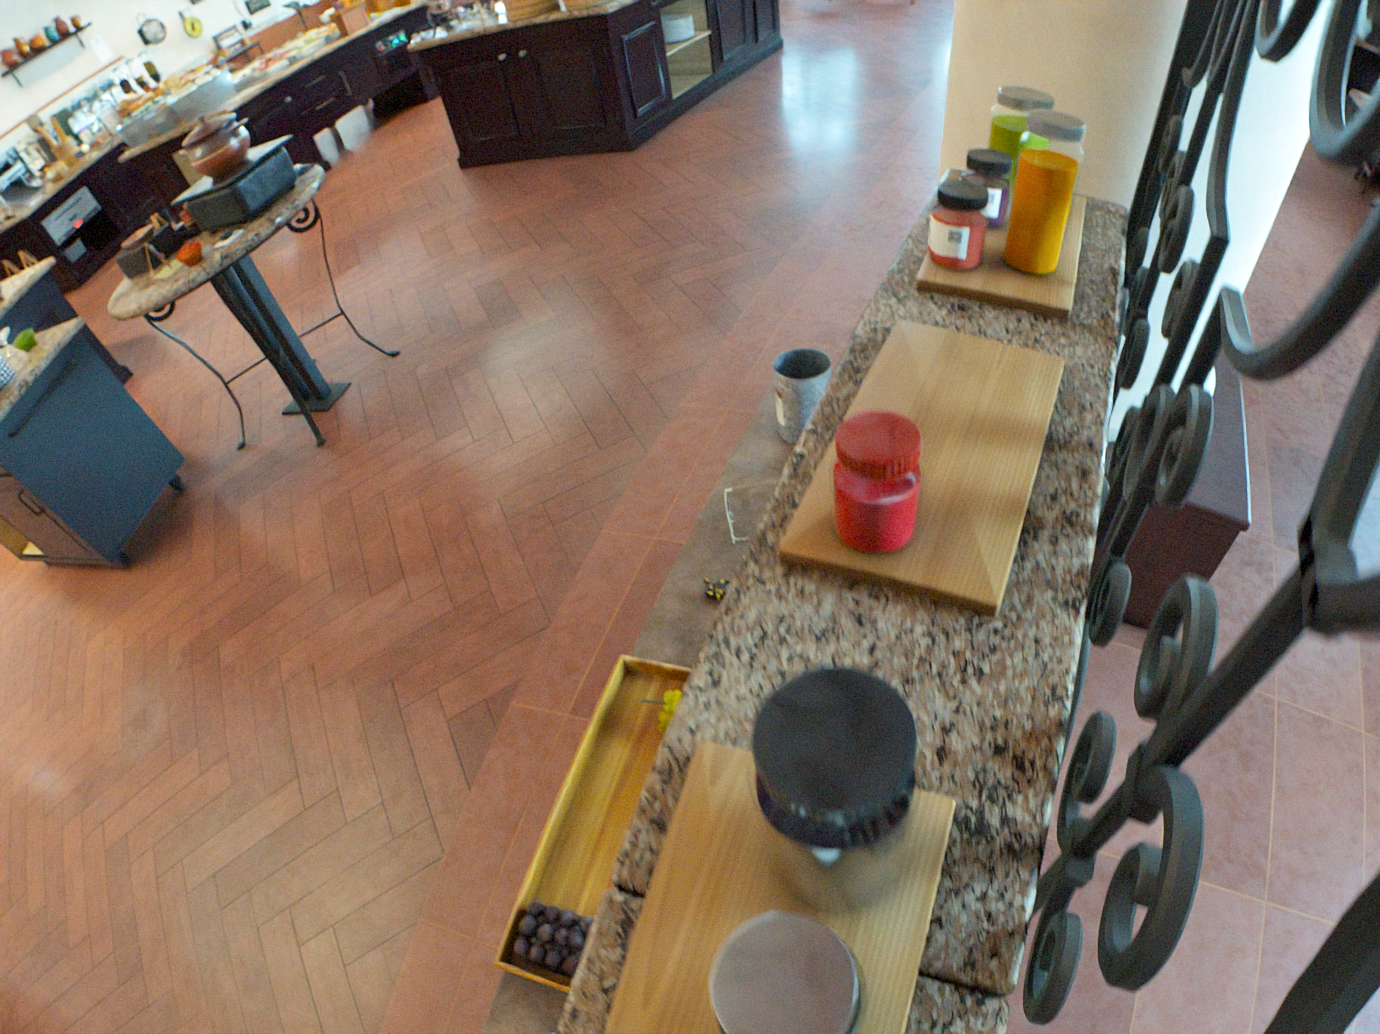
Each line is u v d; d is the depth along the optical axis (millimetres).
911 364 642
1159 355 1255
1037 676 553
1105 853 1698
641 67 2533
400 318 2409
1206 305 1139
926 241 750
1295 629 236
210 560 2017
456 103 2525
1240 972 1618
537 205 2696
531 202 2714
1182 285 470
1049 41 698
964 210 623
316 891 1662
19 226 2492
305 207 1552
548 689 1818
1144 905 341
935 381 634
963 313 696
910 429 481
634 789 1068
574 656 1846
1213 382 1485
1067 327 694
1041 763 532
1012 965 491
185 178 2686
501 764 1758
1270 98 681
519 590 1914
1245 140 765
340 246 2743
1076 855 503
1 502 1504
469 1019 1579
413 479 2071
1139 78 699
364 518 2027
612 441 2087
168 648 1908
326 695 1828
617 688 1108
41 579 2081
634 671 1124
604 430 2104
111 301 1322
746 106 3095
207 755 1781
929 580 559
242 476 2145
